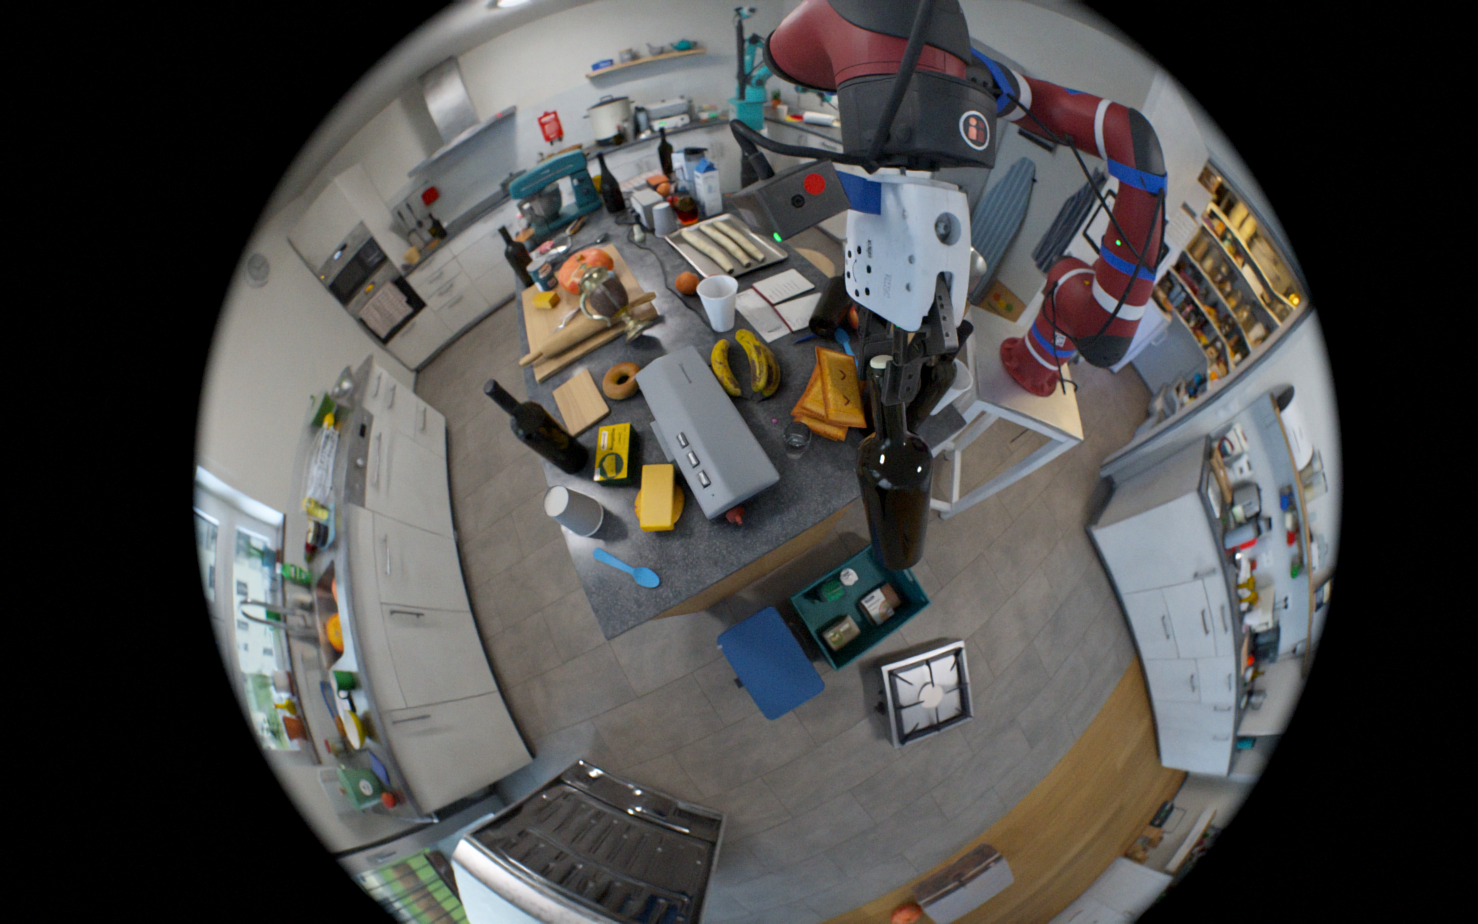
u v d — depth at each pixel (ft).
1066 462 5.465
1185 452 3.014
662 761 3.845
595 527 2.051
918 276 0.542
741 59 3.400
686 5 2.348
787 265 2.944
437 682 2.673
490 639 4.353
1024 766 3.492
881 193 0.500
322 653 1.337
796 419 2.320
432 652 2.891
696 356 2.258
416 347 5.868
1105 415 5.931
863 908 2.574
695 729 4.056
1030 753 3.575
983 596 4.658
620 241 3.233
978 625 4.502
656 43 3.398
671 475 2.060
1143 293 0.785
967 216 0.464
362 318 3.793
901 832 3.284
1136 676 3.720
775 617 3.774
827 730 4.049
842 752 3.914
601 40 2.629
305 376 2.028
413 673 2.341
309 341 2.010
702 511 2.111
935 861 2.924
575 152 2.733
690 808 3.389
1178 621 2.699
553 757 3.707
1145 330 4.701
